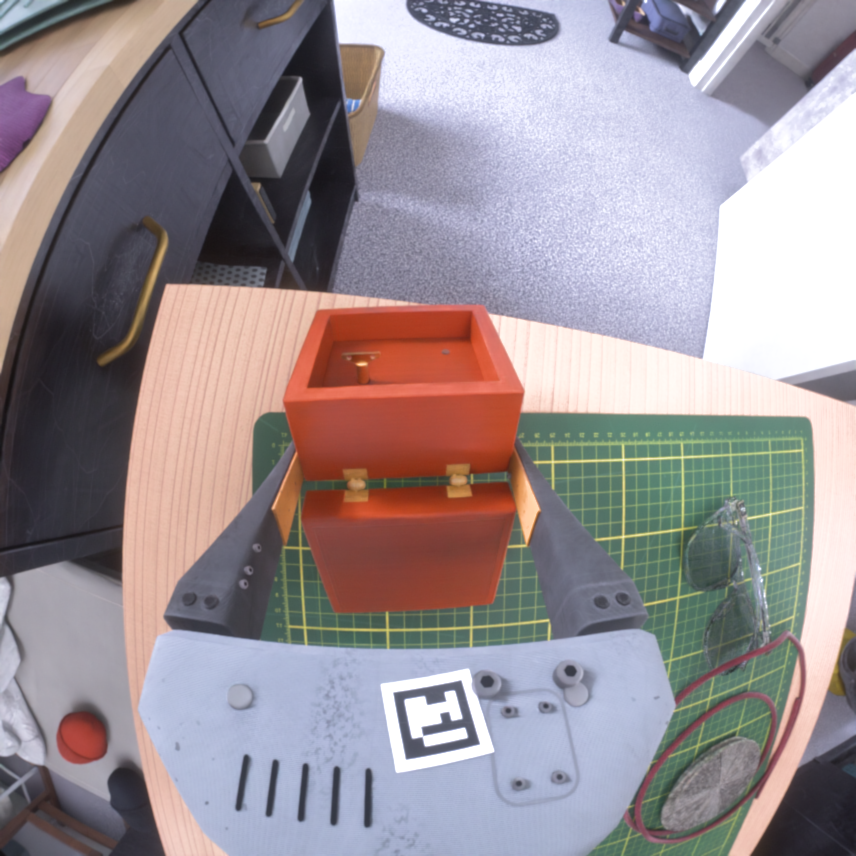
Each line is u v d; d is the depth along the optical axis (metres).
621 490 0.231
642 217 1.132
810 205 0.682
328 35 0.496
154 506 0.208
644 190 1.150
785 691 0.225
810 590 0.239
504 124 1.132
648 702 0.065
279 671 0.070
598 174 1.138
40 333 0.174
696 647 0.223
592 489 0.229
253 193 0.439
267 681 0.067
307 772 0.052
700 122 1.247
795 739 0.222
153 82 0.196
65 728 0.226
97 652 0.279
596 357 0.241
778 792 0.214
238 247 0.570
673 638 0.223
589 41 1.254
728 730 0.217
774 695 0.224
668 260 1.121
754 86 1.378
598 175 1.137
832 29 1.007
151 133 0.221
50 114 0.130
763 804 0.212
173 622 0.085
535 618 0.218
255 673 0.068
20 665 0.260
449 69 1.151
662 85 1.257
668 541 0.230
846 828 0.472
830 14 0.914
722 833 0.203
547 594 0.119
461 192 1.082
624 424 0.235
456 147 1.103
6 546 0.153
